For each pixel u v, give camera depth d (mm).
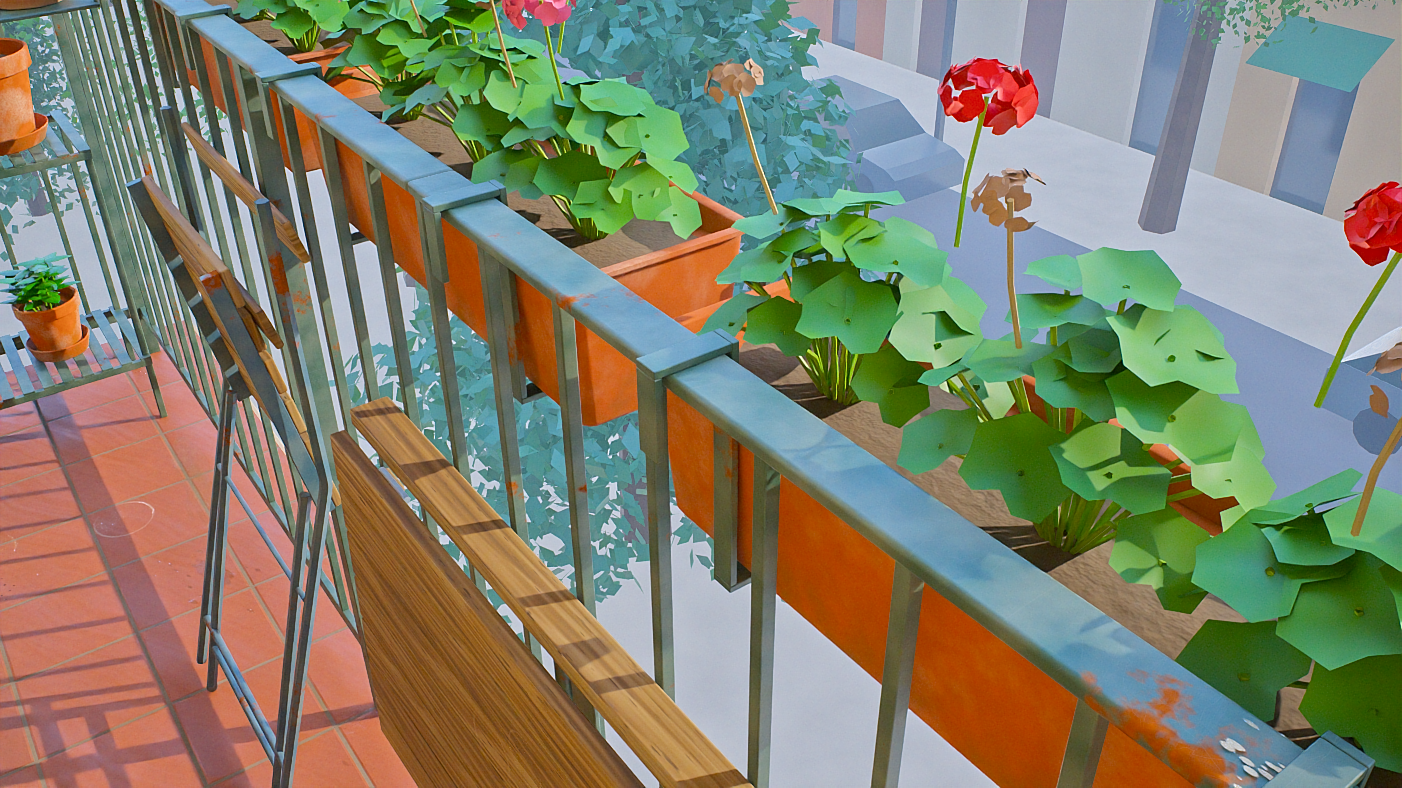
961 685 659
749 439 644
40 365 2445
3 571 2137
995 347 611
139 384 2682
